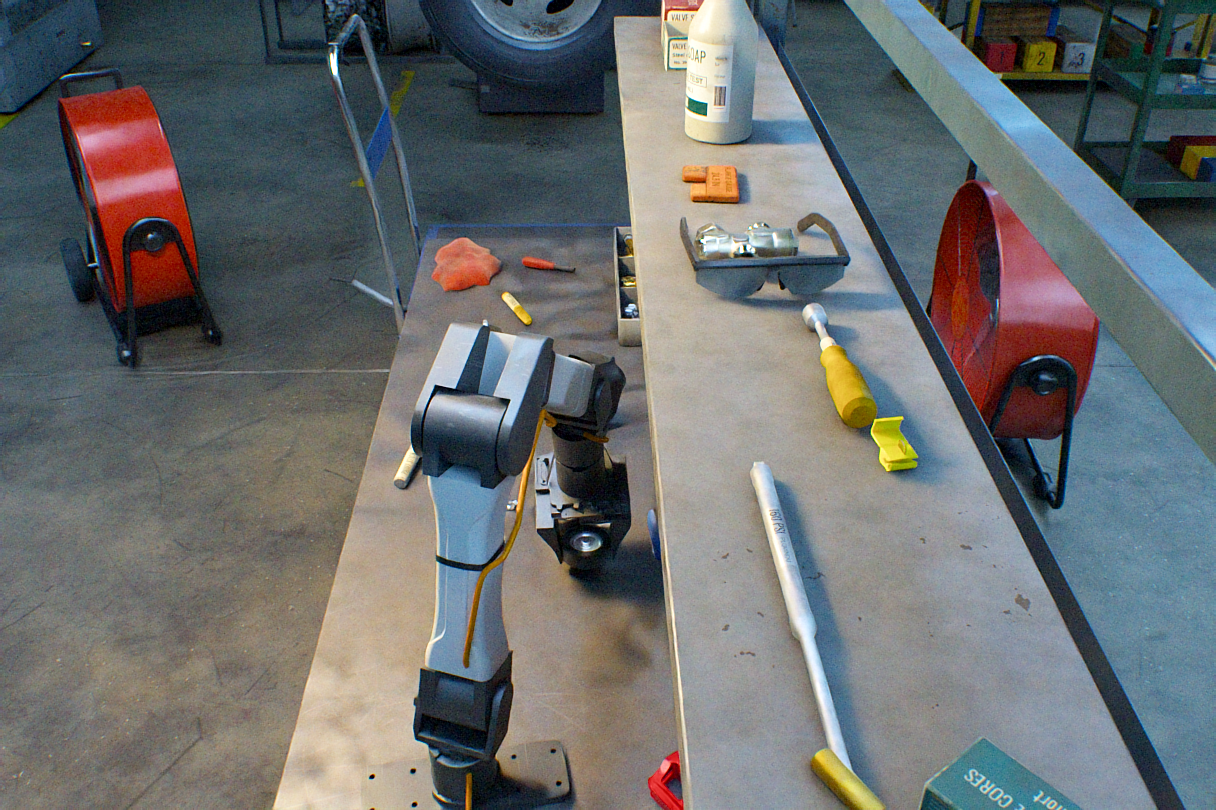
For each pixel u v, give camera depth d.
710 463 0.844
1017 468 3.015
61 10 5.765
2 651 2.411
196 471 2.964
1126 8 7.335
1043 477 2.890
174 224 3.183
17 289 3.825
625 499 1.319
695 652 0.681
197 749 2.200
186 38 6.468
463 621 0.995
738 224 1.209
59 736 2.220
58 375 3.359
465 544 0.968
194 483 2.920
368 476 1.524
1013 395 2.624
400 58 6.040
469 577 0.981
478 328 0.978
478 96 5.283
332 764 1.122
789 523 0.785
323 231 4.236
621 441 1.600
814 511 0.797
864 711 0.643
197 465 2.986
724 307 1.051
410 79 5.824
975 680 0.664
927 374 0.954
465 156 4.902
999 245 2.563
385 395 1.694
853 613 0.711
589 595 1.333
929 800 0.561
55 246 4.113
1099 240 0.666
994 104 0.871
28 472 2.952
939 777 0.562
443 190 4.579
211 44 6.362
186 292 3.403
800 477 0.830
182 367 3.404
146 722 2.254
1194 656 2.437
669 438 0.871
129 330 3.242
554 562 1.382
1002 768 0.567
